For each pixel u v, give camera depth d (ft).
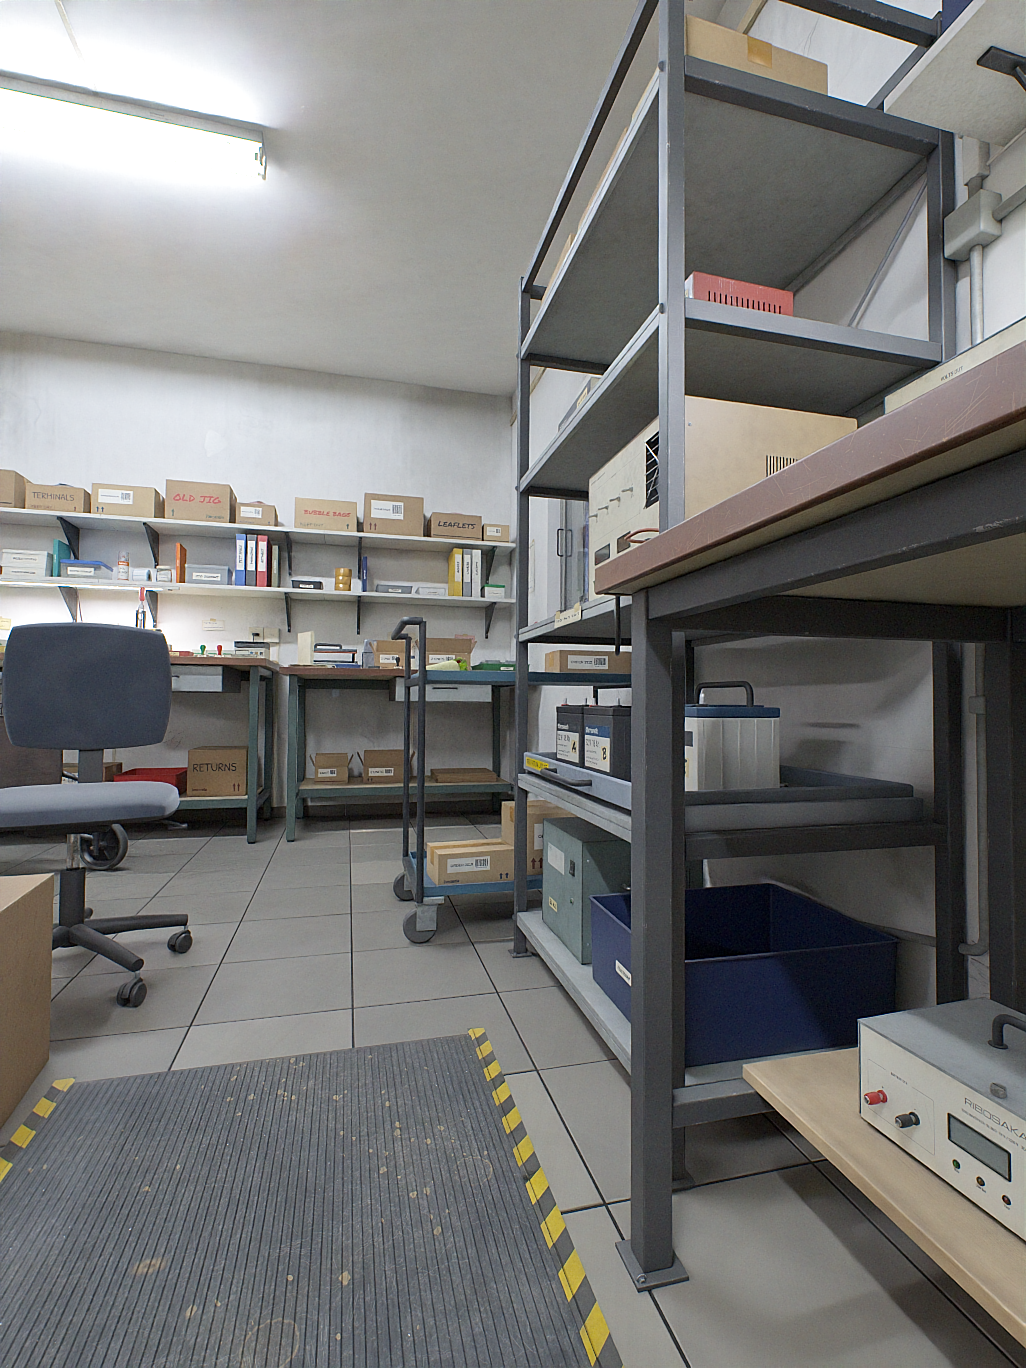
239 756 11.003
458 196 8.416
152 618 11.941
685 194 4.117
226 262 9.720
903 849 3.997
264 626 12.553
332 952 5.894
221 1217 2.852
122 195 8.439
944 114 3.236
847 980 3.601
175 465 12.229
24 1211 2.884
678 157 3.229
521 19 6.225
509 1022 4.634
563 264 4.805
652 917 2.624
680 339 3.205
